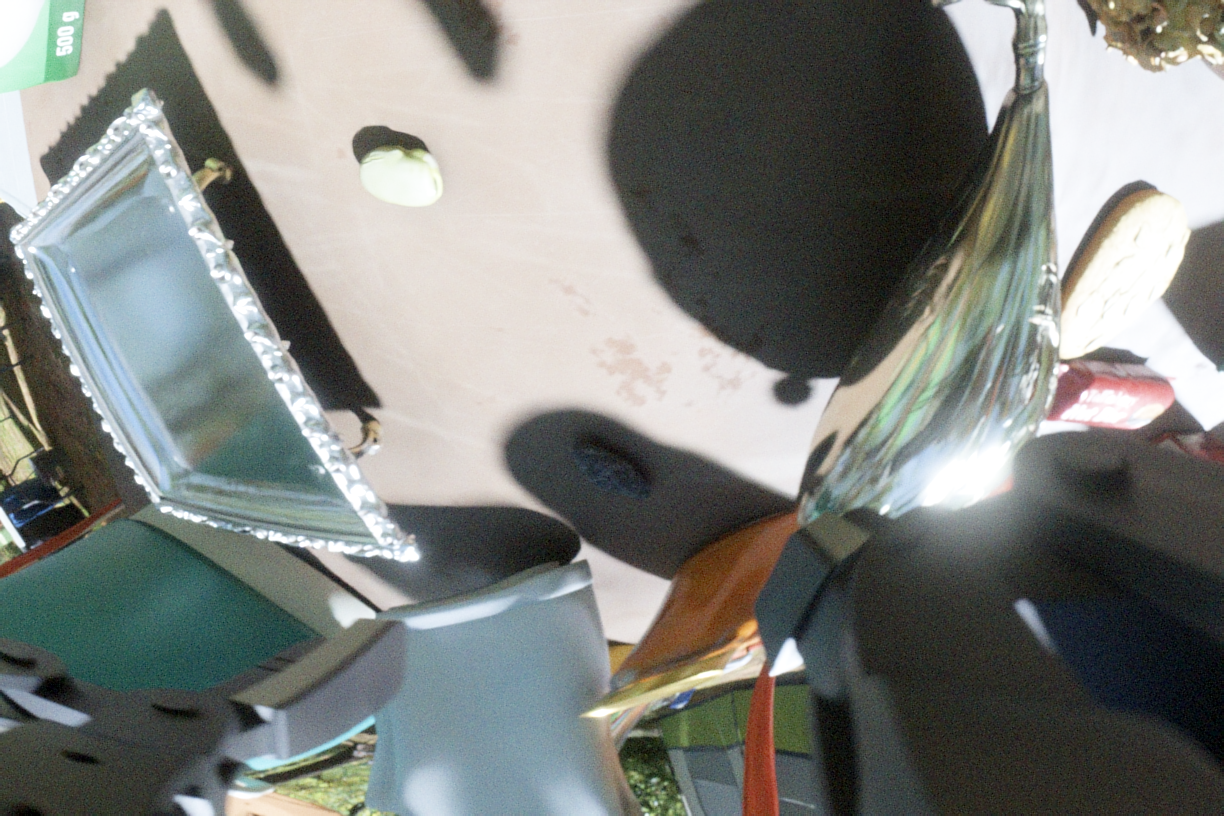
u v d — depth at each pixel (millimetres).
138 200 203
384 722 73
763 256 99
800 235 92
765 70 100
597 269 128
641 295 119
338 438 137
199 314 188
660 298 116
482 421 150
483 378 150
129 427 234
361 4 169
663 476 108
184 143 231
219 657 135
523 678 67
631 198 122
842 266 83
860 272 79
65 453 2959
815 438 51
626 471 111
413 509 170
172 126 235
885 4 78
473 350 152
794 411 84
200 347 191
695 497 99
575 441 129
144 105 169
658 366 115
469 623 110
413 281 165
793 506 68
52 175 322
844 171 85
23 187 1323
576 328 131
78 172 203
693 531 95
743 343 99
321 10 179
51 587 170
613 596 107
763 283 98
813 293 88
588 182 129
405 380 169
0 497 2876
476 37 147
